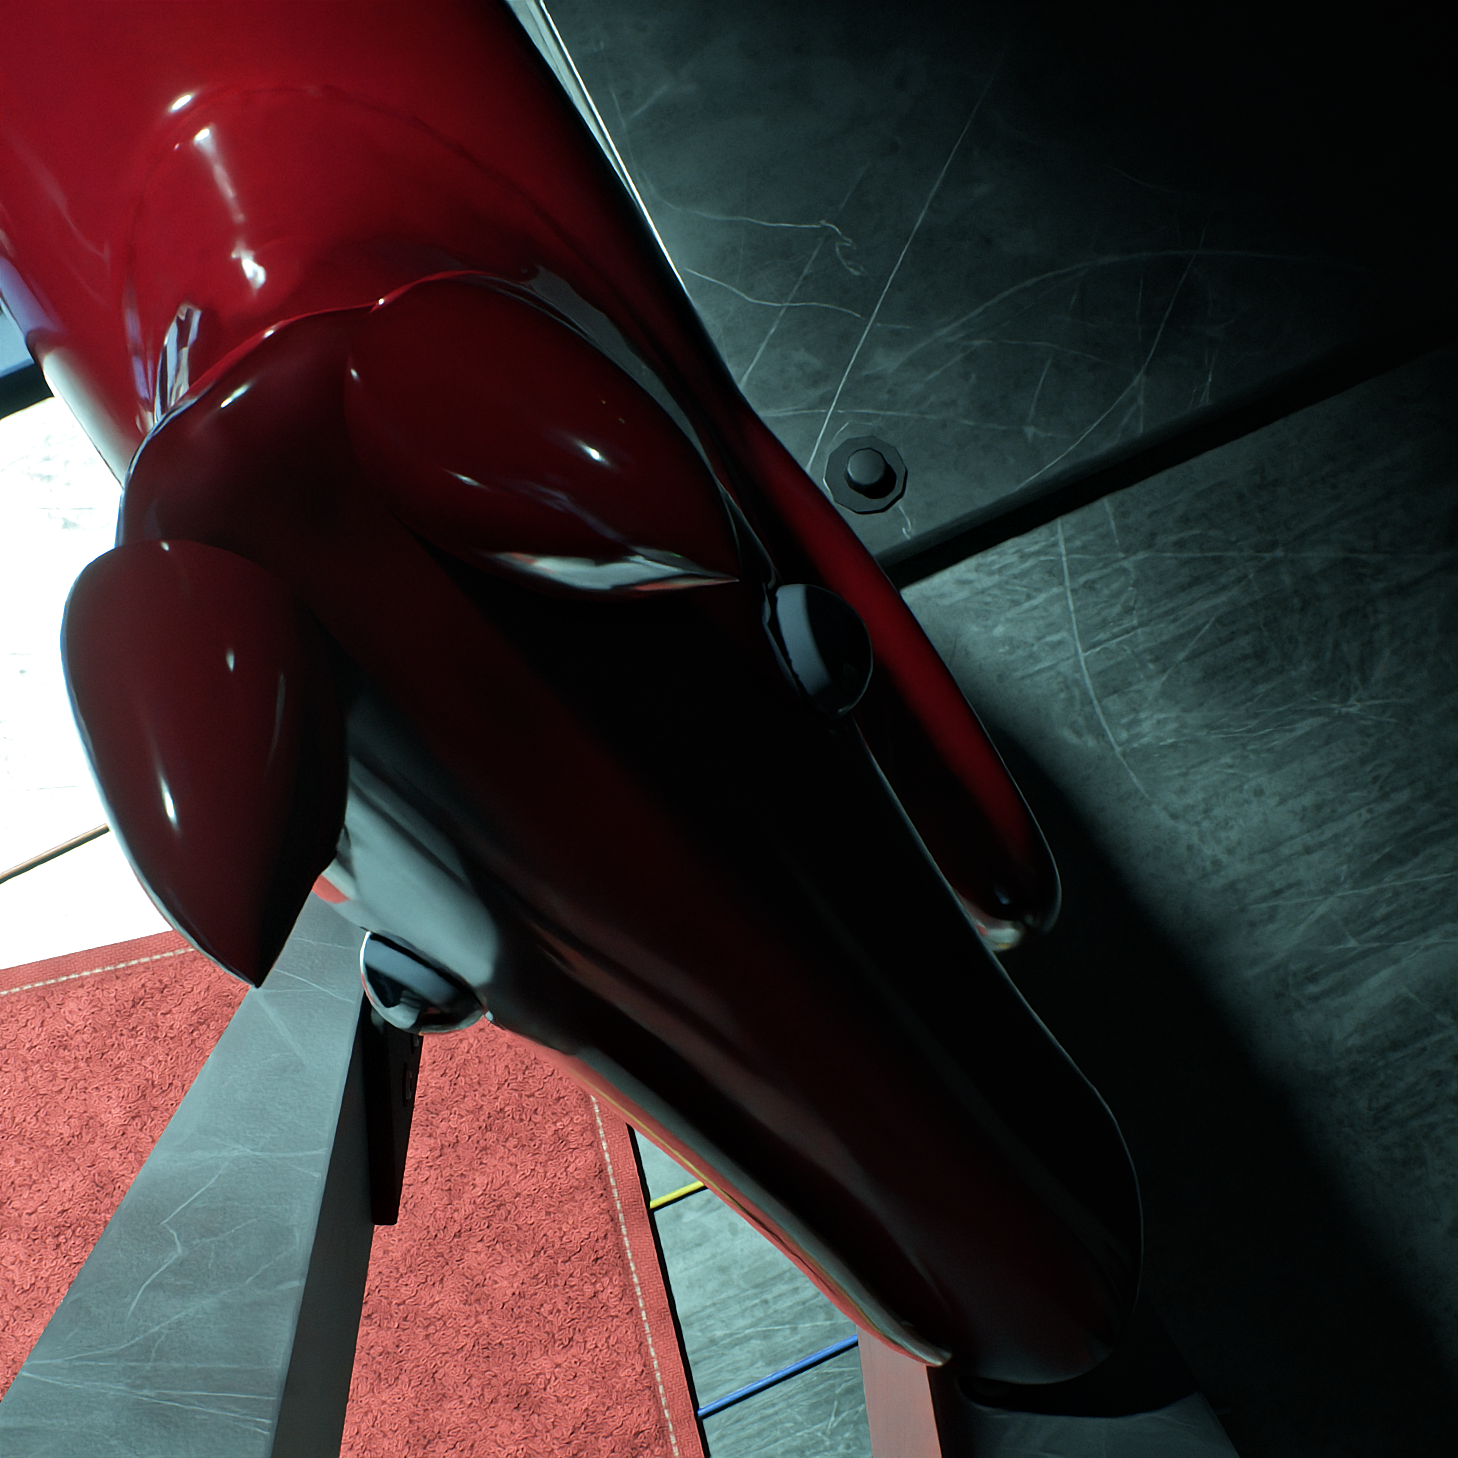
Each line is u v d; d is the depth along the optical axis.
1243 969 0.513
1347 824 0.517
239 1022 0.170
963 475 0.521
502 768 0.106
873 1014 0.116
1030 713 0.524
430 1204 0.510
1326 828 0.517
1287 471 0.530
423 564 0.101
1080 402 0.522
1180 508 0.530
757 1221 0.127
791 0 0.540
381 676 0.103
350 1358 0.168
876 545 0.520
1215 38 0.533
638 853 0.109
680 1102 0.119
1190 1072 0.511
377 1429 0.504
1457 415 0.530
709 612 0.110
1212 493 0.530
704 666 0.109
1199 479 0.530
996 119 0.533
